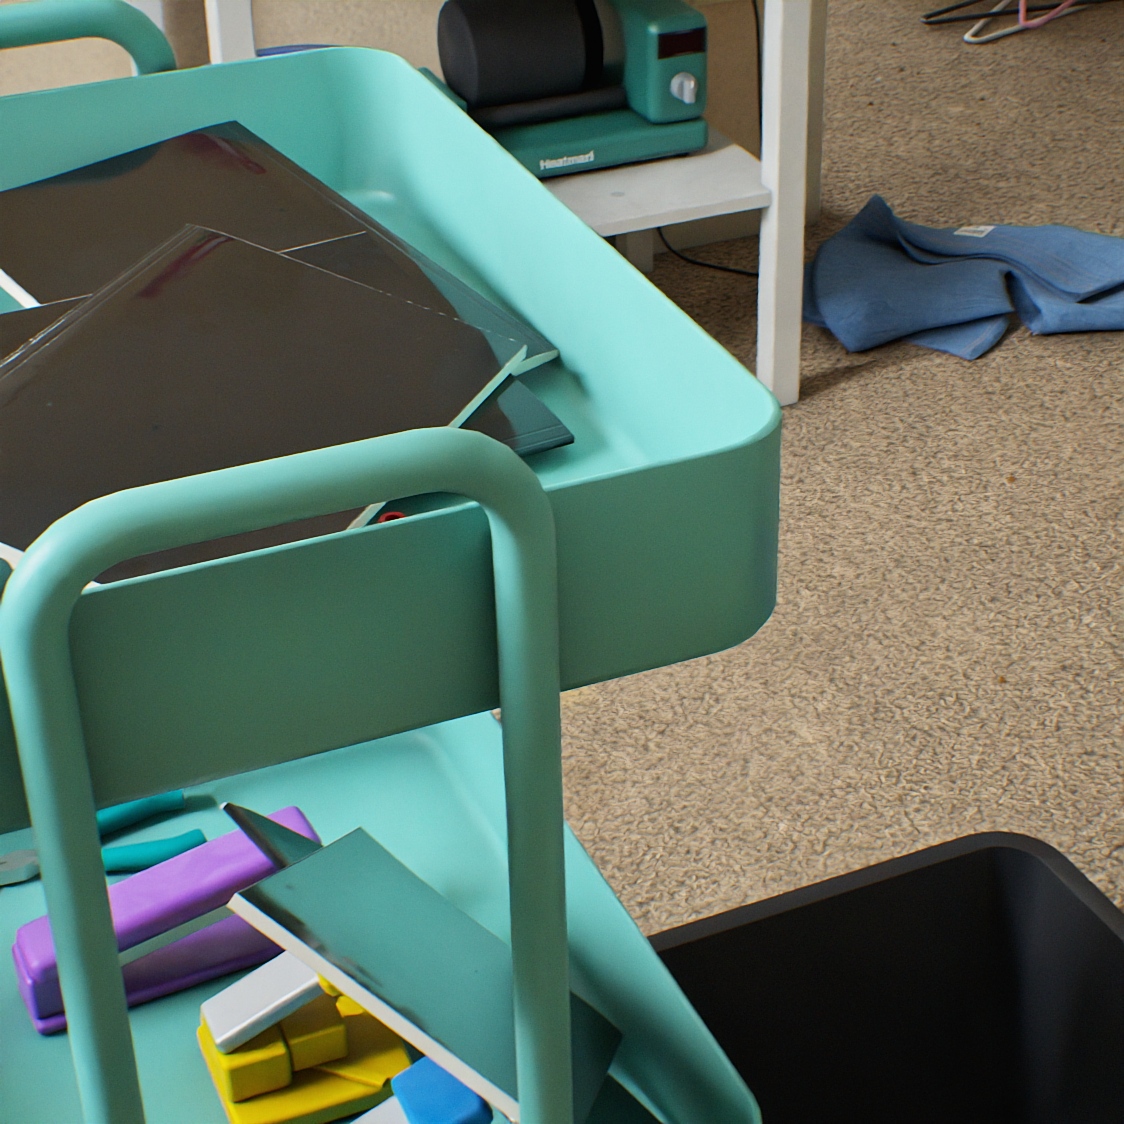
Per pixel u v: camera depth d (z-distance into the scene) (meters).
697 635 0.708
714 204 2.237
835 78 3.240
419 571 0.657
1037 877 1.367
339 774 1.168
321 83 1.010
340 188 1.037
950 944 1.392
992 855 1.376
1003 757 1.844
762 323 2.345
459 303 0.893
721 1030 1.342
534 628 0.656
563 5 2.269
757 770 1.836
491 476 0.626
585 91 2.319
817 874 1.722
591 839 1.765
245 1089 0.948
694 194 2.252
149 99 0.983
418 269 0.909
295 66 1.001
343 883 0.911
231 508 0.599
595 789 1.820
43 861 0.634
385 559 0.650
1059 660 1.962
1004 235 2.631
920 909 1.371
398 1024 0.794
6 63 2.326
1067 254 2.584
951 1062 1.433
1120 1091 1.321
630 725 1.894
